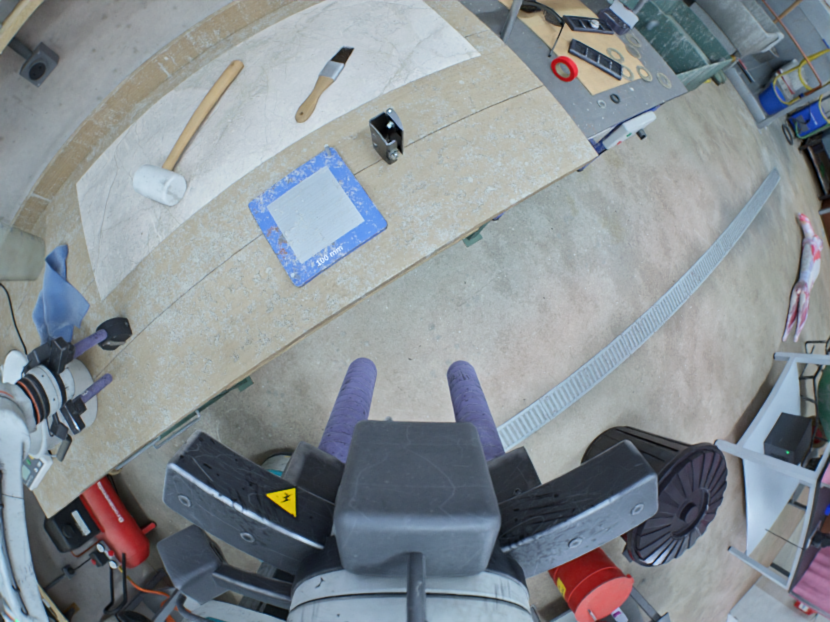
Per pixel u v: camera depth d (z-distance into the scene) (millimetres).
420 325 1372
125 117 508
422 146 529
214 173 513
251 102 518
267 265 515
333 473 104
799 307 1352
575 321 1397
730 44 957
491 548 56
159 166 508
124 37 348
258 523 70
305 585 64
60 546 637
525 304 1390
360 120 527
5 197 355
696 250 1440
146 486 1292
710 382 1425
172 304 506
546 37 650
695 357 1423
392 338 1366
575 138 541
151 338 502
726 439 1424
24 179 386
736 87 1506
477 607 53
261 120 518
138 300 503
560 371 1389
